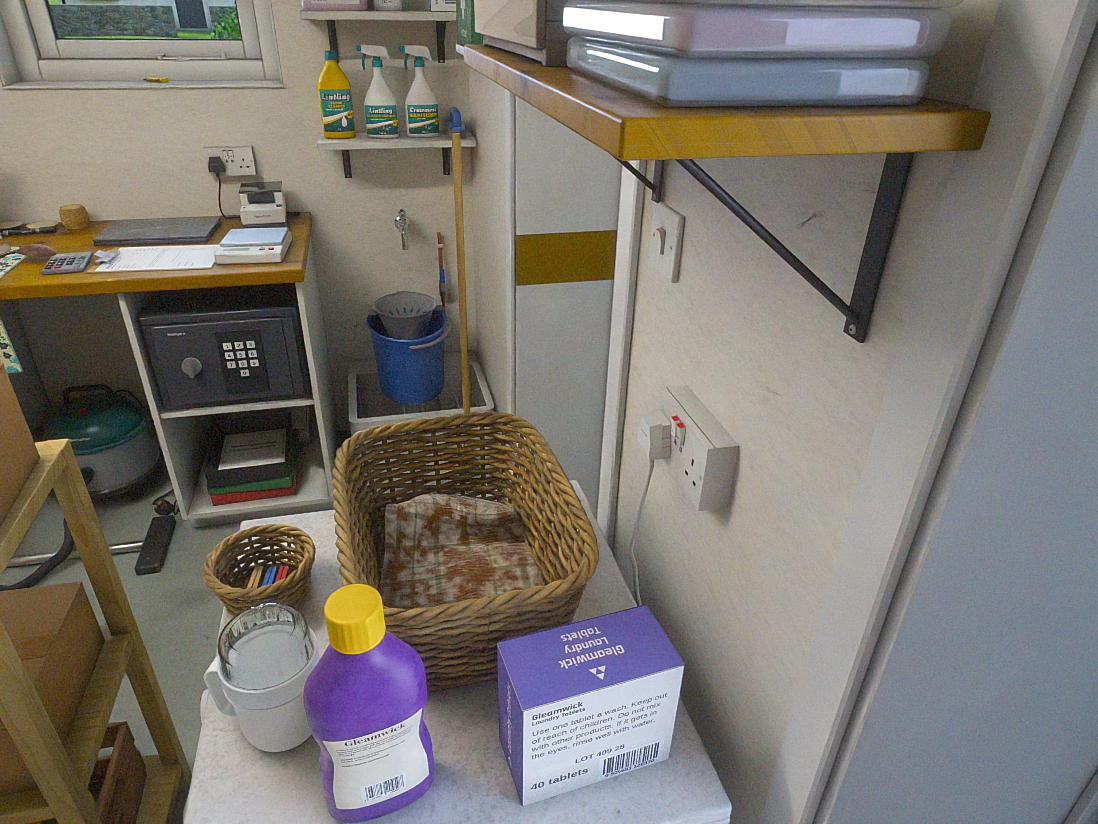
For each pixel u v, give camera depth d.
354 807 0.708
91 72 2.299
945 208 0.465
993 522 0.536
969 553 0.548
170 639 2.014
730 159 0.762
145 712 1.494
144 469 2.511
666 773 0.780
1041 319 0.448
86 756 1.163
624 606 0.992
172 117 2.298
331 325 2.755
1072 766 0.775
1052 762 0.759
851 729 0.651
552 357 2.121
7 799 1.100
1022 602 0.598
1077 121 0.390
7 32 2.202
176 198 2.416
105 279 1.912
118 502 2.542
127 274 1.948
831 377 0.626
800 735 0.708
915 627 0.580
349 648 0.619
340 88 2.240
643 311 1.056
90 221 2.376
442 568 1.008
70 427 2.353
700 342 0.878
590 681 0.700
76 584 1.289
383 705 0.654
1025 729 0.709
